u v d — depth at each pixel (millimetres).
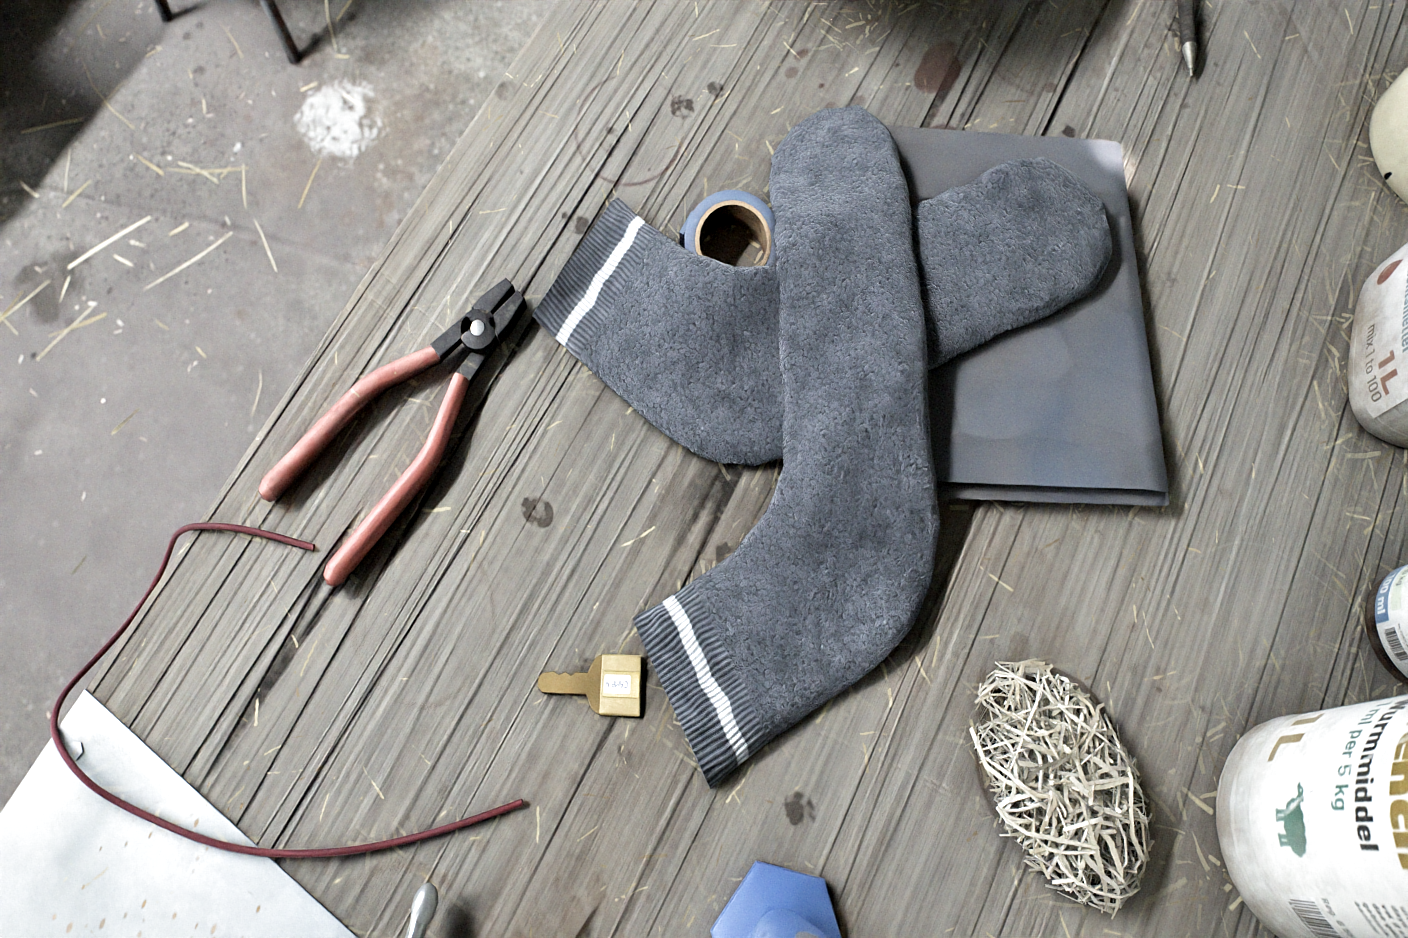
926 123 522
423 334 477
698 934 398
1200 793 419
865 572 436
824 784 417
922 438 440
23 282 1433
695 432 455
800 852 409
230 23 1587
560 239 495
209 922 394
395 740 419
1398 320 446
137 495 1338
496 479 456
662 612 430
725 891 403
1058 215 482
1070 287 470
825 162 491
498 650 432
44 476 1344
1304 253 503
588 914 399
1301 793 357
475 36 1588
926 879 406
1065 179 489
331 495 451
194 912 395
